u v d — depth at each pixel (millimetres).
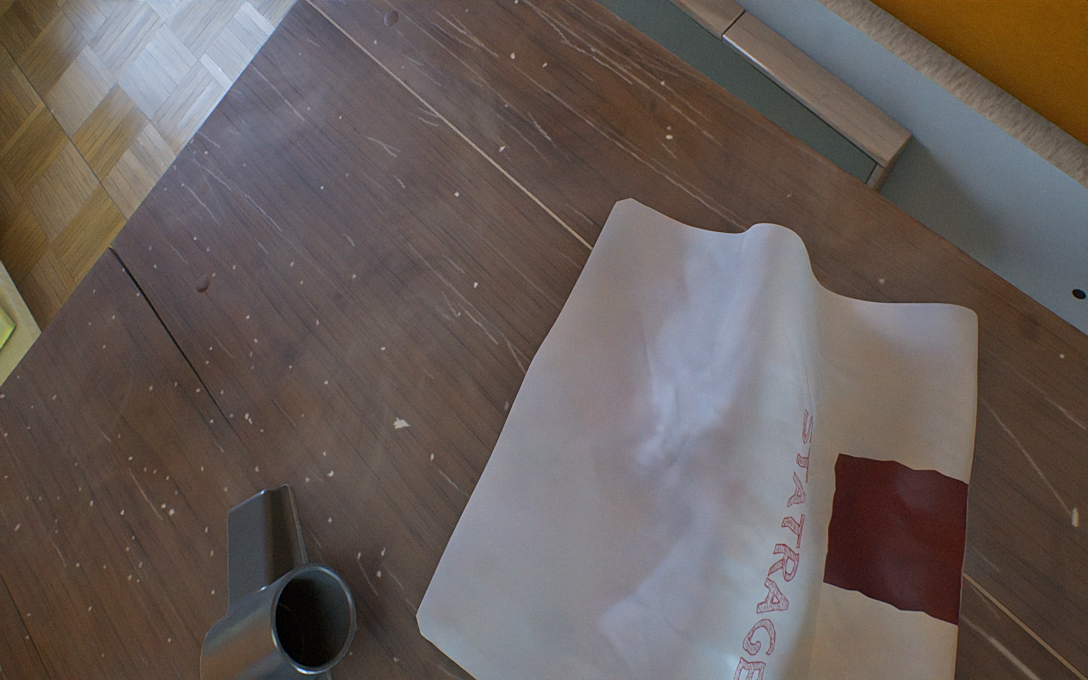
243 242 341
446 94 329
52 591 320
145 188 1426
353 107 343
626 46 308
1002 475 227
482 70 327
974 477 229
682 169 286
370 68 346
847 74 374
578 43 316
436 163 321
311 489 296
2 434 353
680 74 297
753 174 277
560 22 321
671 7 429
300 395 310
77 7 1637
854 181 265
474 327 294
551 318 285
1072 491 221
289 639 282
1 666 318
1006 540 222
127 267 358
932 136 353
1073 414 226
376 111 338
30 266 1462
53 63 1610
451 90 329
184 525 309
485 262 300
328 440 300
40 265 1455
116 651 303
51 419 347
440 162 320
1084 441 223
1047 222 329
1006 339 237
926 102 342
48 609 318
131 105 1500
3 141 1589
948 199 374
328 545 288
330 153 340
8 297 1283
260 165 350
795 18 379
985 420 233
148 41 1537
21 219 1507
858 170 383
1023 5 282
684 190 283
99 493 327
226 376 323
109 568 315
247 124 360
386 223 320
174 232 355
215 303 336
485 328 293
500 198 306
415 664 265
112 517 321
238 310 331
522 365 284
